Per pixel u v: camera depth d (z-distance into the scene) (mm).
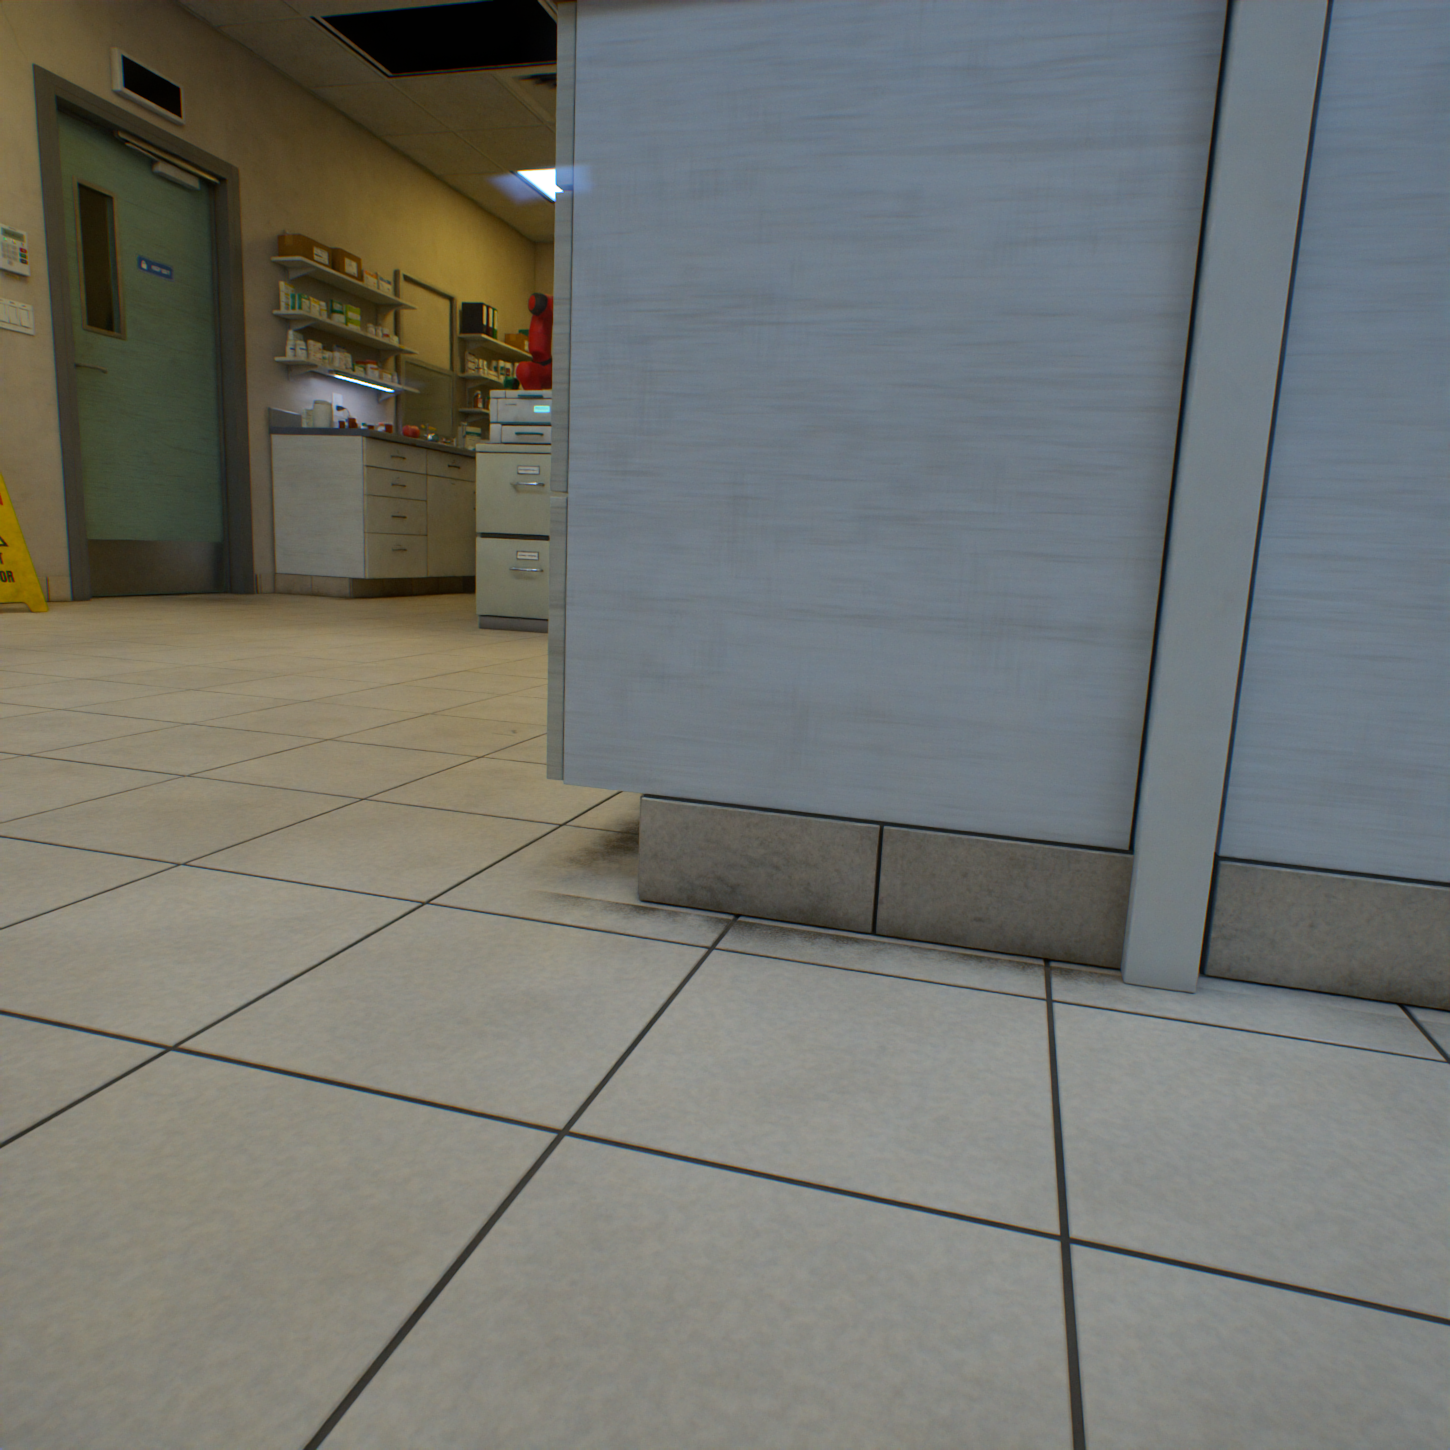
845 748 913
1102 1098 661
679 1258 491
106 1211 504
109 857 1030
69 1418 388
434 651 3006
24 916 868
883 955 882
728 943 890
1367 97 745
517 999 760
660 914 952
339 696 2104
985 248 816
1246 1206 555
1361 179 754
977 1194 554
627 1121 606
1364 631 801
